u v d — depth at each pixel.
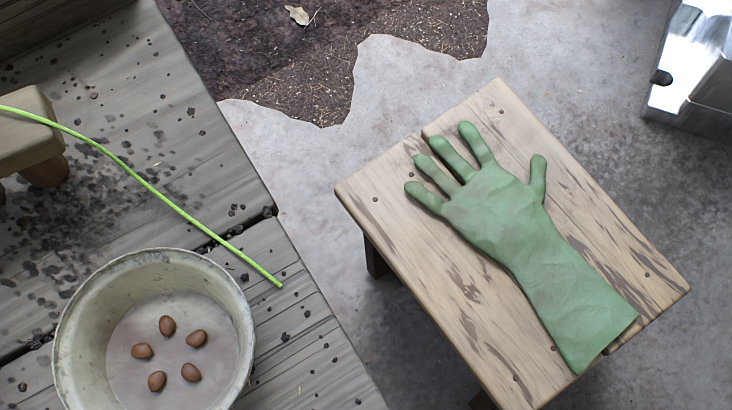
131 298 0.432
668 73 1.140
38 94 0.418
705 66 1.025
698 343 1.037
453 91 1.182
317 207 1.119
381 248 0.785
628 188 1.117
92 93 0.490
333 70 1.205
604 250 0.777
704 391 1.014
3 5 0.454
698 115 1.094
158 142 0.478
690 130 1.137
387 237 0.788
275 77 1.203
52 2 0.473
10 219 0.462
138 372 0.424
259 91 1.195
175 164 0.472
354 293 1.072
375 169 0.815
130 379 0.422
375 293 1.071
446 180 0.797
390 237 0.788
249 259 0.444
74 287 0.445
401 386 1.025
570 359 0.729
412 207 0.799
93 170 0.471
